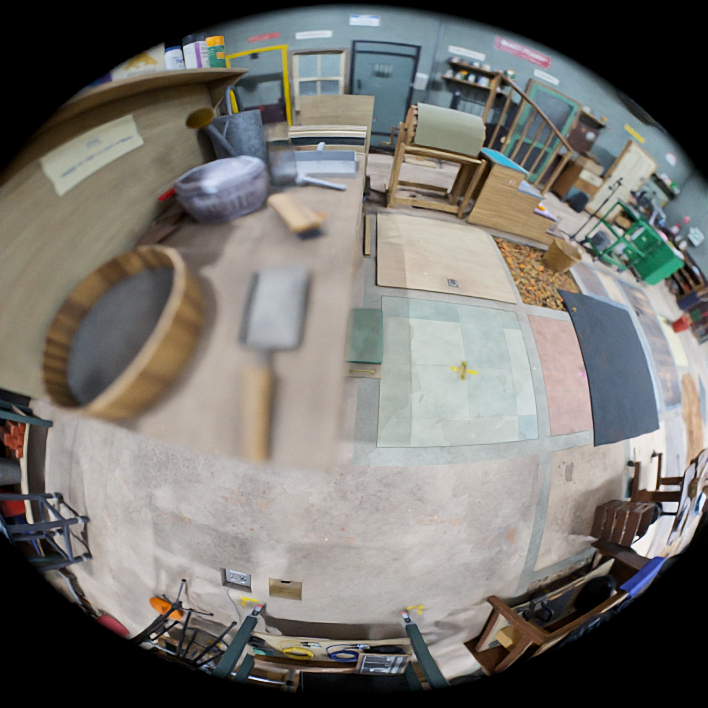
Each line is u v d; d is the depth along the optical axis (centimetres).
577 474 87.1
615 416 101.4
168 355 24.1
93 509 63.5
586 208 245.2
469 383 111.1
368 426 100.9
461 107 172.1
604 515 65.2
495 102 145.4
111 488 73.3
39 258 16.7
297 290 32.1
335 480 89.7
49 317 22.0
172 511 74.8
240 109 42.5
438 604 56.6
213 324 31.0
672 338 146.1
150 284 32.7
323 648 30.2
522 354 119.6
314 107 89.3
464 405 106.1
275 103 183.0
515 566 64.5
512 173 113.6
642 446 89.7
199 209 37.8
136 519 68.2
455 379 111.8
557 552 64.5
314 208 44.5
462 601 56.2
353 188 49.9
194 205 36.2
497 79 57.7
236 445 24.3
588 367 116.8
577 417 102.8
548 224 150.8
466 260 148.2
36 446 69.8
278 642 30.5
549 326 130.2
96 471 75.7
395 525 80.6
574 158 188.6
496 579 61.7
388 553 73.7
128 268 32.0
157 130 26.7
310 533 77.6
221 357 28.9
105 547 52.3
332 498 85.9
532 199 131.1
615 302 152.3
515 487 87.0
